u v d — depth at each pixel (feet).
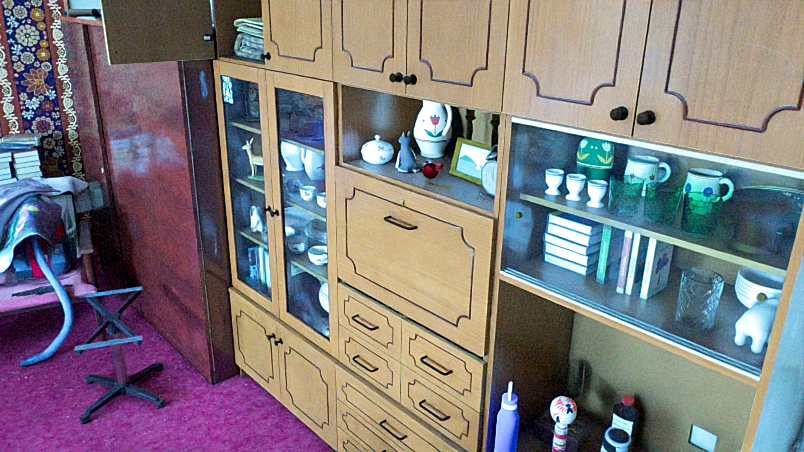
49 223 10.267
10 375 10.260
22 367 10.479
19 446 8.688
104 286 13.340
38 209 10.212
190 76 8.471
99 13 10.338
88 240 10.959
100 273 13.939
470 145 6.346
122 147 10.713
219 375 10.119
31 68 13.528
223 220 9.405
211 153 8.981
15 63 13.309
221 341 9.968
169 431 9.026
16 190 10.662
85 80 11.218
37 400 9.654
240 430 9.069
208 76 8.642
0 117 13.390
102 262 13.329
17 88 13.454
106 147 11.383
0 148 12.430
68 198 11.645
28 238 10.363
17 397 9.717
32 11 13.273
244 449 8.697
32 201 10.347
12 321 11.901
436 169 6.311
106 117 10.999
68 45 11.661
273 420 9.289
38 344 11.155
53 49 13.725
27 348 11.027
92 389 9.937
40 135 13.461
